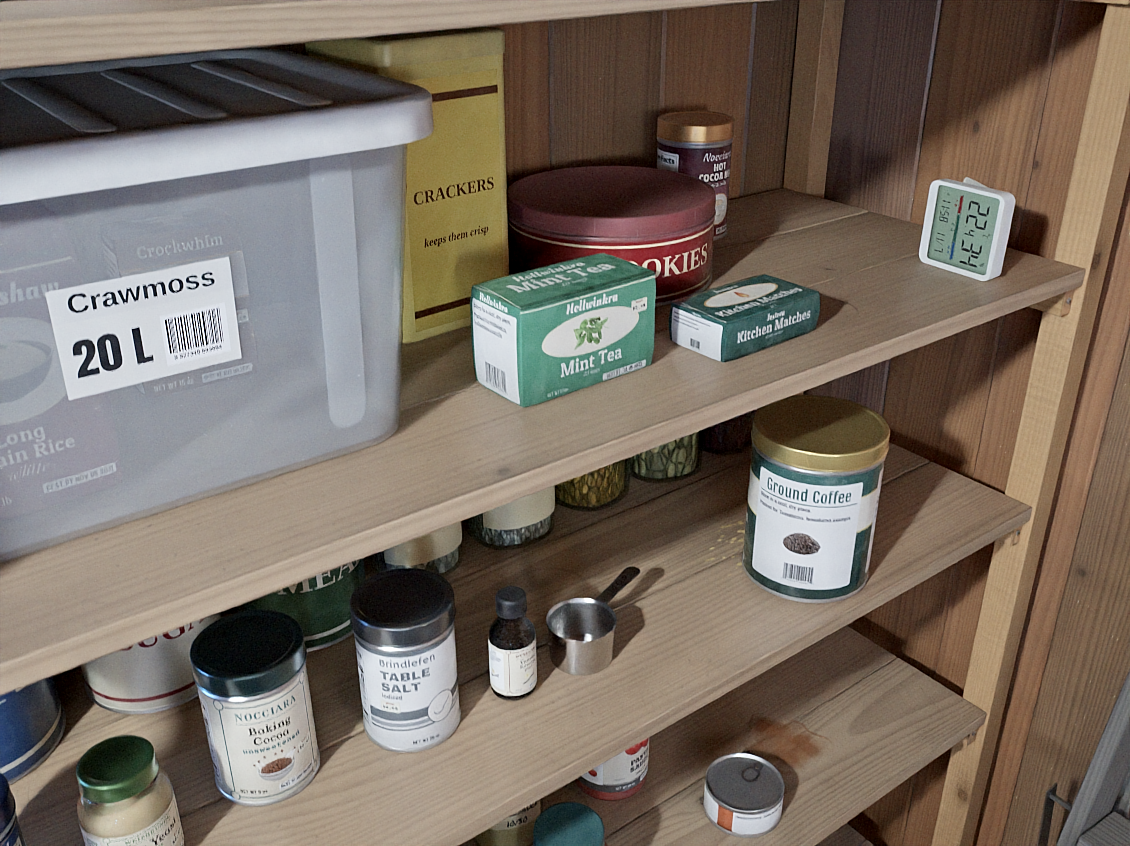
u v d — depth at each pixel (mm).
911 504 1209
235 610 1038
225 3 499
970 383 1304
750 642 990
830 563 1022
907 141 1282
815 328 931
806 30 1276
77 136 548
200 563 615
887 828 1643
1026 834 1426
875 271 1072
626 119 1185
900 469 1280
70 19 453
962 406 1322
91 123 586
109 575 605
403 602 840
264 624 817
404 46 805
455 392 823
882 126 1305
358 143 620
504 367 795
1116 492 1189
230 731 784
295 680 794
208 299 621
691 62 1213
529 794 835
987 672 1320
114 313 591
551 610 969
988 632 1302
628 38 1147
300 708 806
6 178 517
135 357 609
